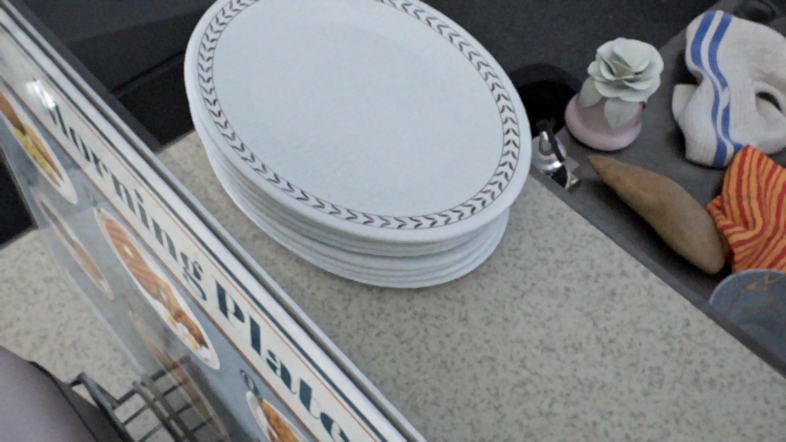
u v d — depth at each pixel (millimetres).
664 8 2298
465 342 470
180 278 202
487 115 460
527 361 464
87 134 196
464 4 2286
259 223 480
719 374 462
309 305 483
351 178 436
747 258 712
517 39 2198
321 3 520
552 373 459
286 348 159
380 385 452
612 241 518
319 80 483
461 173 436
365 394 144
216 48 486
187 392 301
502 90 467
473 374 458
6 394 242
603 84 775
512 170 429
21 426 235
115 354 460
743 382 459
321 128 458
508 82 469
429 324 477
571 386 455
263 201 438
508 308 485
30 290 485
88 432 276
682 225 721
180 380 299
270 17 512
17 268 494
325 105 470
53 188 290
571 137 844
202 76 468
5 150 340
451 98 476
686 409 448
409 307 484
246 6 511
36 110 233
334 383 146
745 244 696
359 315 480
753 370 464
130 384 449
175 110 748
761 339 680
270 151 441
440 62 491
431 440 433
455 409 444
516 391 452
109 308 351
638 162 825
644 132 851
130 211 205
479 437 435
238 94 469
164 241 193
